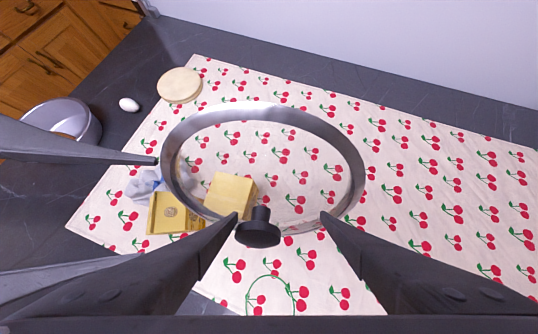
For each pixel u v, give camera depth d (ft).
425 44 1.641
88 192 1.559
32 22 2.894
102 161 0.394
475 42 1.504
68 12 3.217
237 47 2.159
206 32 2.260
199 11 2.155
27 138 0.336
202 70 2.033
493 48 1.497
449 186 1.535
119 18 3.435
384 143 1.685
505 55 1.509
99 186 1.573
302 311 1.242
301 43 2.054
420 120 1.767
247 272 1.323
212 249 0.299
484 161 1.610
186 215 1.159
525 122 1.748
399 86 1.922
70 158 0.366
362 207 1.483
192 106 1.861
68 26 3.280
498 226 1.418
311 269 1.331
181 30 2.279
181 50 2.153
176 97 1.803
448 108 1.816
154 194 1.053
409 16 1.508
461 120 1.765
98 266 0.317
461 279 0.176
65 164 1.654
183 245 0.264
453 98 1.858
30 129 0.343
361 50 1.887
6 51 2.785
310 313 1.238
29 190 1.572
